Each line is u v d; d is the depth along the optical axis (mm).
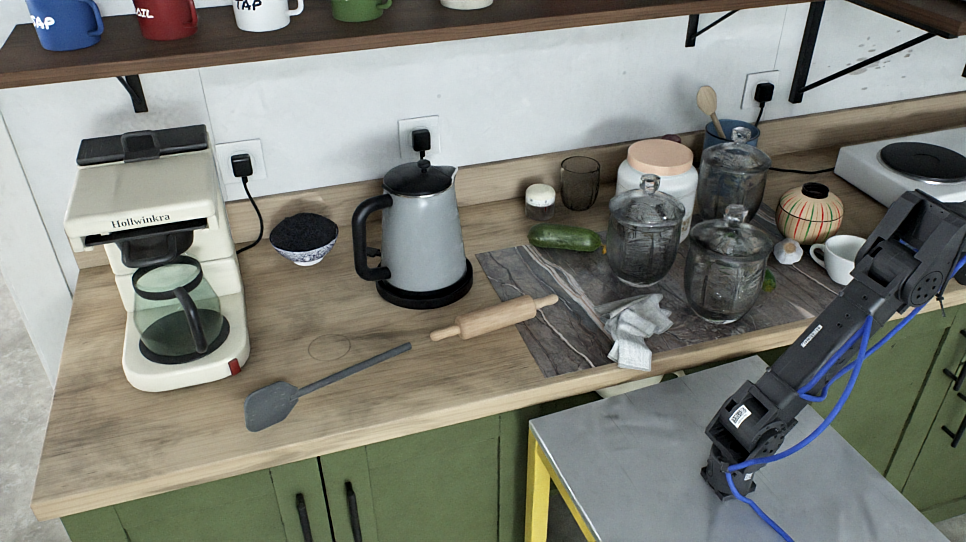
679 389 1204
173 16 1126
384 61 1444
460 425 1202
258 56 1125
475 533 1377
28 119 1308
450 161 1603
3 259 1413
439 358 1241
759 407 983
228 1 1304
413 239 1291
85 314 1346
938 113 1939
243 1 1149
